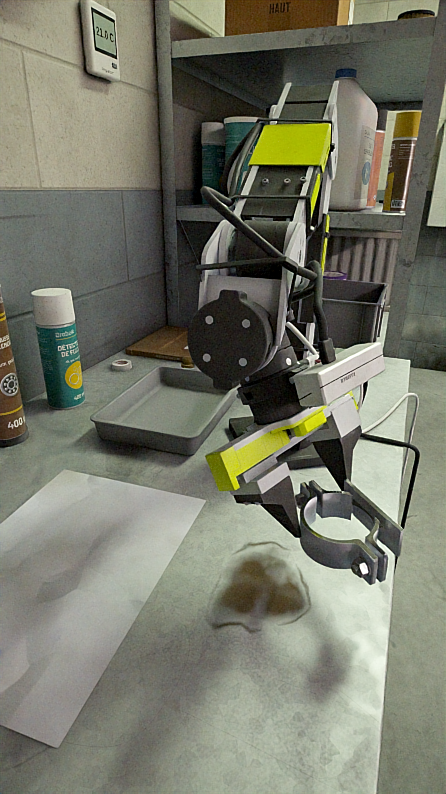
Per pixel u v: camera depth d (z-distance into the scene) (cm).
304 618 42.5
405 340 337.6
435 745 110.3
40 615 42.3
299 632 41.2
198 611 43.0
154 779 30.8
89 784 30.5
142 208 109.5
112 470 64.0
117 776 31.0
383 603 44.2
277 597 44.6
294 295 43.0
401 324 107.1
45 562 48.2
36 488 59.9
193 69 119.1
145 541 51.2
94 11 81.4
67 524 53.6
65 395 79.7
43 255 82.5
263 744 32.9
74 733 33.3
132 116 100.1
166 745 32.7
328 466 46.5
